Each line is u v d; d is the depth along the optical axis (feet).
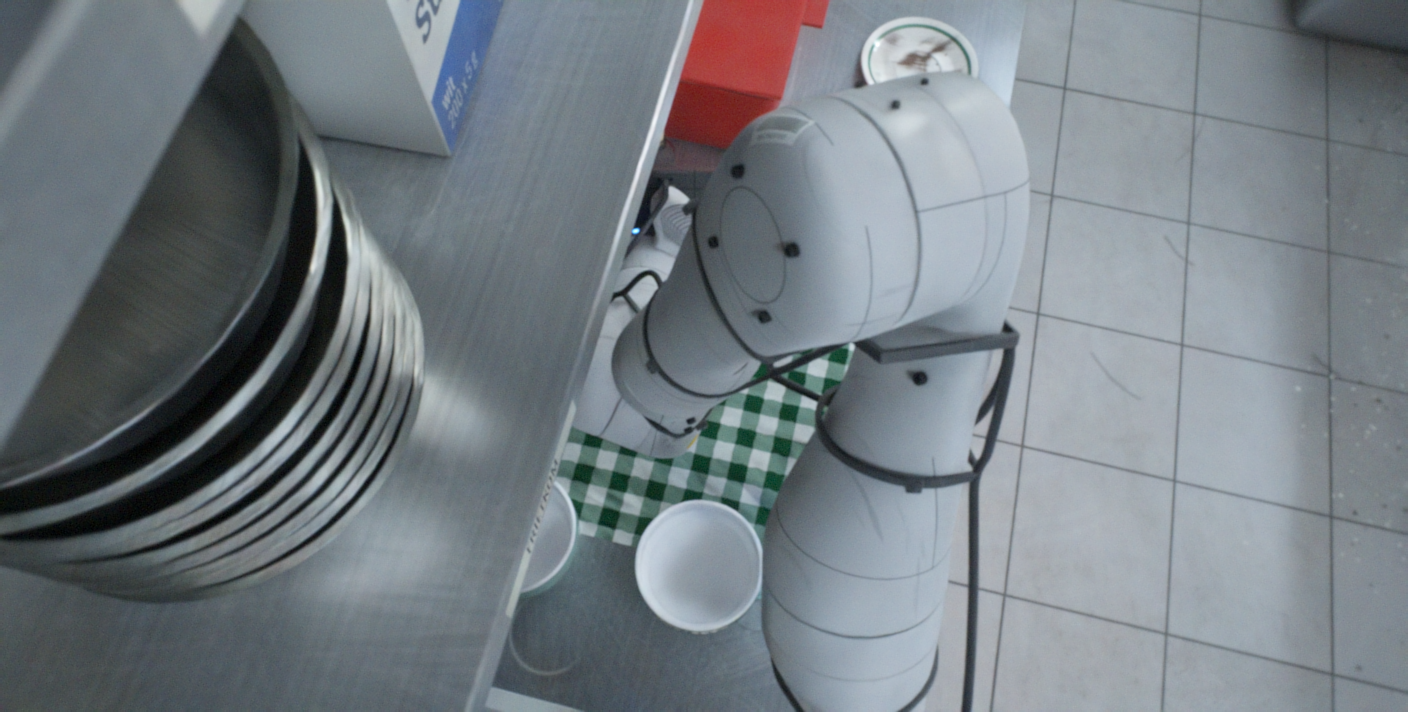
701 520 3.134
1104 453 6.455
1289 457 6.450
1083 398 6.606
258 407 1.069
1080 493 6.350
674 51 1.902
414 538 1.528
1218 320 6.837
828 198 1.057
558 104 1.851
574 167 1.796
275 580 1.502
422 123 1.717
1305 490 6.363
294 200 1.214
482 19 1.839
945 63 3.990
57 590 1.495
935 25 4.025
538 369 1.640
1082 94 7.588
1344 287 6.942
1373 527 6.275
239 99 1.108
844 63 4.016
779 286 1.145
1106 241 7.080
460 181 1.783
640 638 3.123
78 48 0.440
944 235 1.118
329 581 1.502
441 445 1.587
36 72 0.422
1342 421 6.548
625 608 3.159
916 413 1.381
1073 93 7.592
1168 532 6.252
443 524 1.537
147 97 0.490
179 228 1.171
